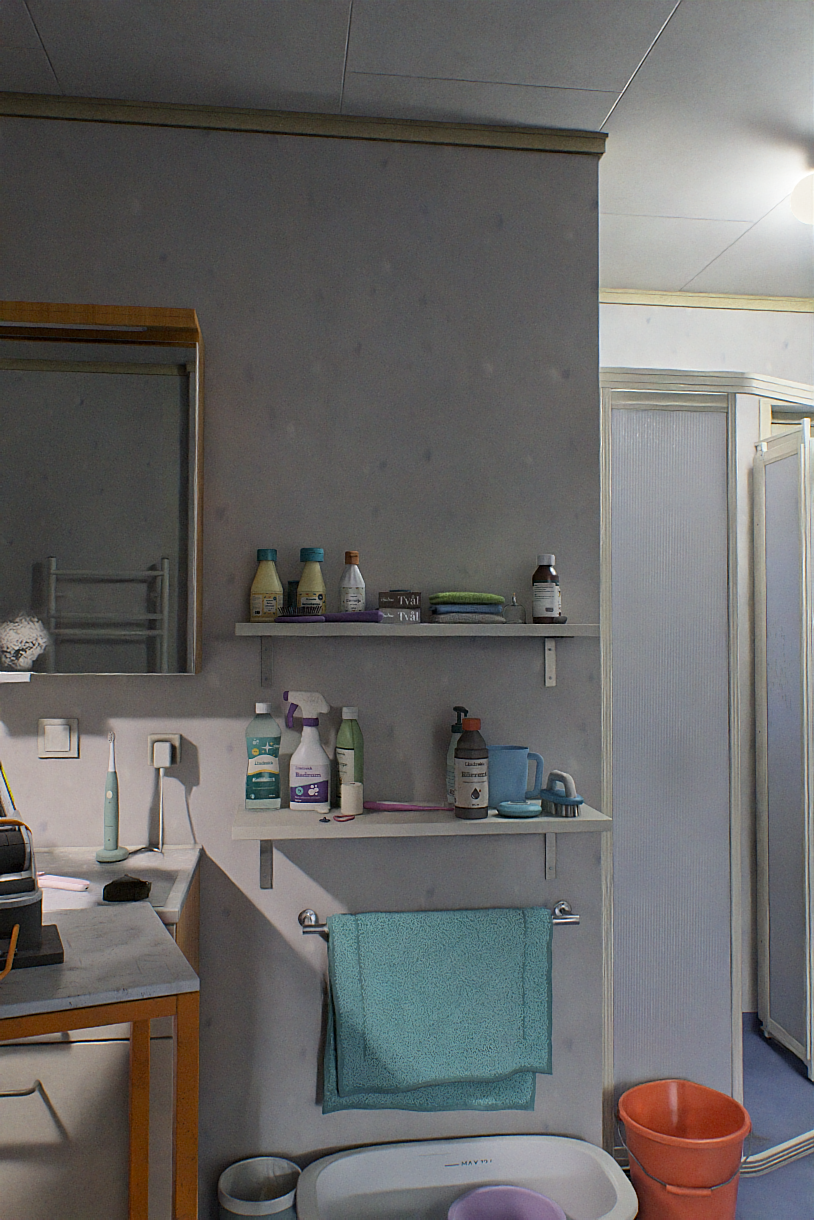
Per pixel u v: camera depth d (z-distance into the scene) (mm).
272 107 2207
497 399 2280
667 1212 2138
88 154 2180
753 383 2513
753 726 3384
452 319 2272
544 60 2024
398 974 2093
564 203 2315
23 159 2161
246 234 2218
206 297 2202
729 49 1985
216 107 2200
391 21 1897
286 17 1886
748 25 1907
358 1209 2092
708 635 2480
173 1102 1274
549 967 2142
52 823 2125
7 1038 1181
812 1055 2934
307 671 2205
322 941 2190
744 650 3389
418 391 2257
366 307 2248
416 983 2100
